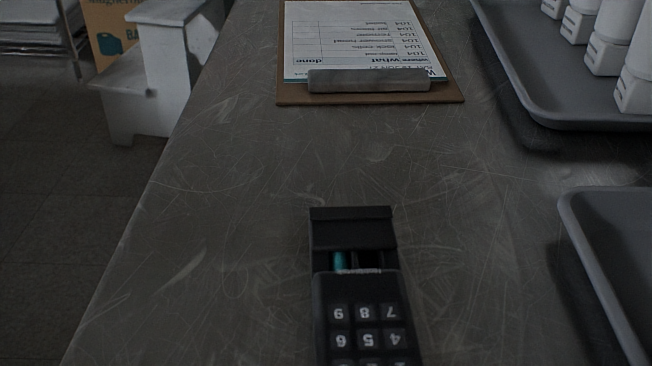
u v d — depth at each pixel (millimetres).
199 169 380
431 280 301
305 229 332
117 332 271
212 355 261
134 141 2064
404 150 402
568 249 322
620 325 251
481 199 358
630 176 380
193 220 338
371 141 411
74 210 1745
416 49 534
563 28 559
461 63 520
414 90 463
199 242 322
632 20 457
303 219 340
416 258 314
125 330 272
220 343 267
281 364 258
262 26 585
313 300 267
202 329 273
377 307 260
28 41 2381
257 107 449
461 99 458
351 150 401
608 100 459
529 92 468
